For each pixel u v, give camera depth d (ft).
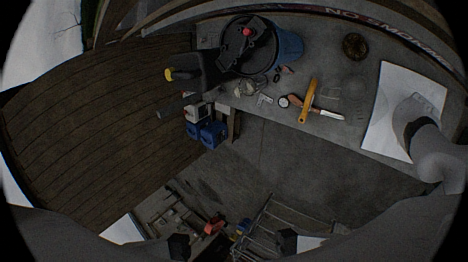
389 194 2.761
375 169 3.023
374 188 3.185
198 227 19.769
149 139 5.210
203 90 1.314
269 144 5.412
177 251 0.189
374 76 0.891
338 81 1.177
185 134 6.795
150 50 4.005
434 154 0.236
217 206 12.750
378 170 2.950
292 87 1.540
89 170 3.206
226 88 2.146
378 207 3.182
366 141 1.161
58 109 1.962
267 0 0.539
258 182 6.945
